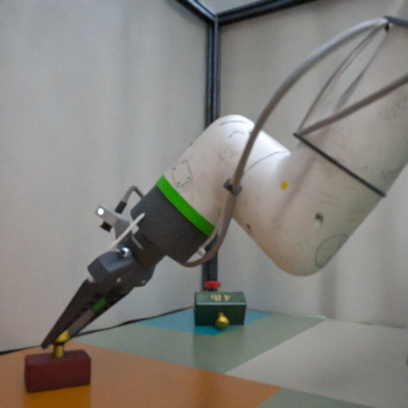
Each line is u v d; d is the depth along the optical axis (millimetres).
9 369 644
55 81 824
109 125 946
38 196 788
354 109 375
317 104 446
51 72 817
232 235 1231
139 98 1049
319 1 1144
